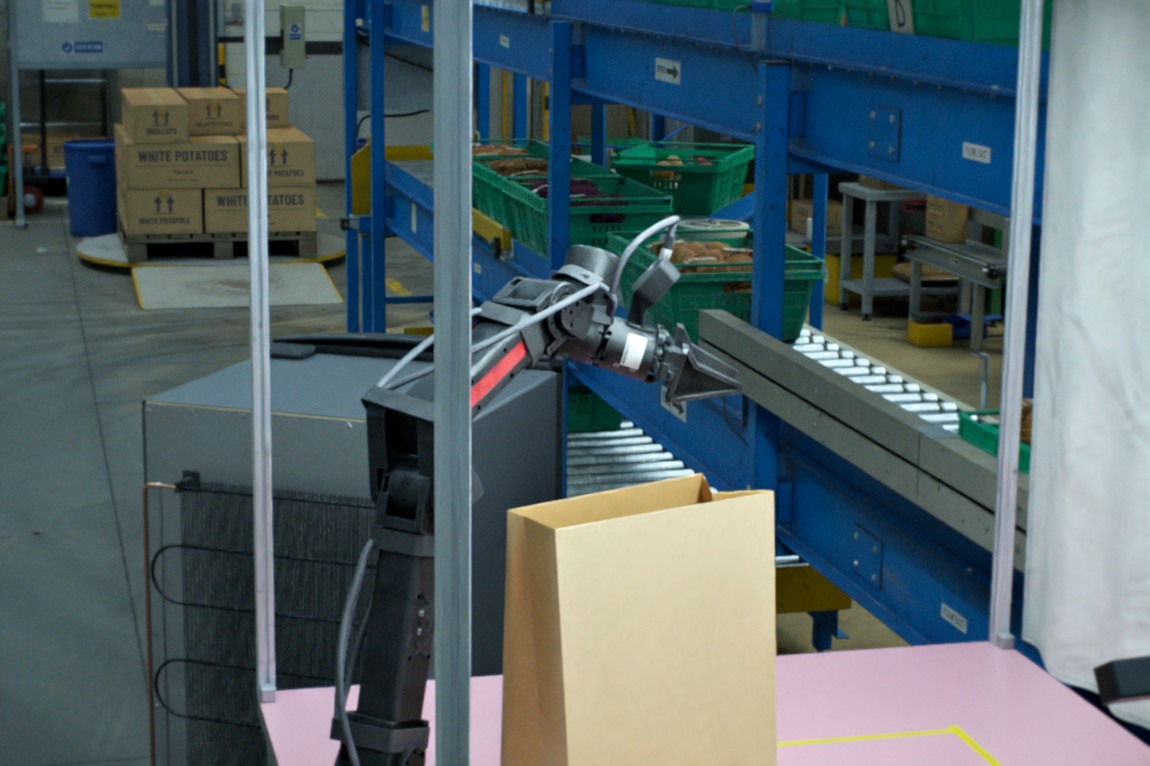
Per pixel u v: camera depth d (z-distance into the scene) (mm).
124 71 15658
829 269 10988
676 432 5097
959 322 10320
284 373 3300
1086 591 2688
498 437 3111
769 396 4038
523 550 2115
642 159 7692
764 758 2228
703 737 2177
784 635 5799
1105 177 2591
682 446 5055
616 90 5488
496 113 16161
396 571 2123
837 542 4104
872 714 2608
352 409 3058
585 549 2078
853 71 3932
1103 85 2580
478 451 3039
